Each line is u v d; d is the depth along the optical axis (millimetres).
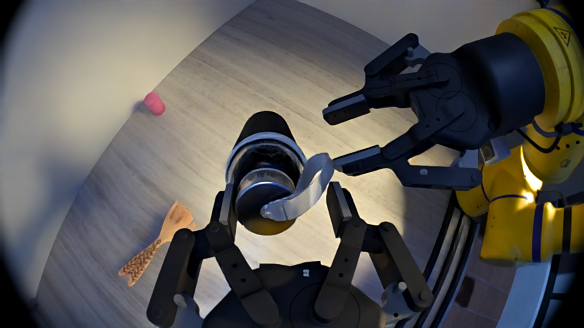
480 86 116
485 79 105
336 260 100
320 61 817
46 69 292
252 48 815
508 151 162
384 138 724
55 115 374
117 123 628
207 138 671
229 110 711
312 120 722
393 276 102
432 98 139
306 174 170
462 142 123
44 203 407
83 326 380
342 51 850
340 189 154
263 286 93
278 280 96
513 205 385
